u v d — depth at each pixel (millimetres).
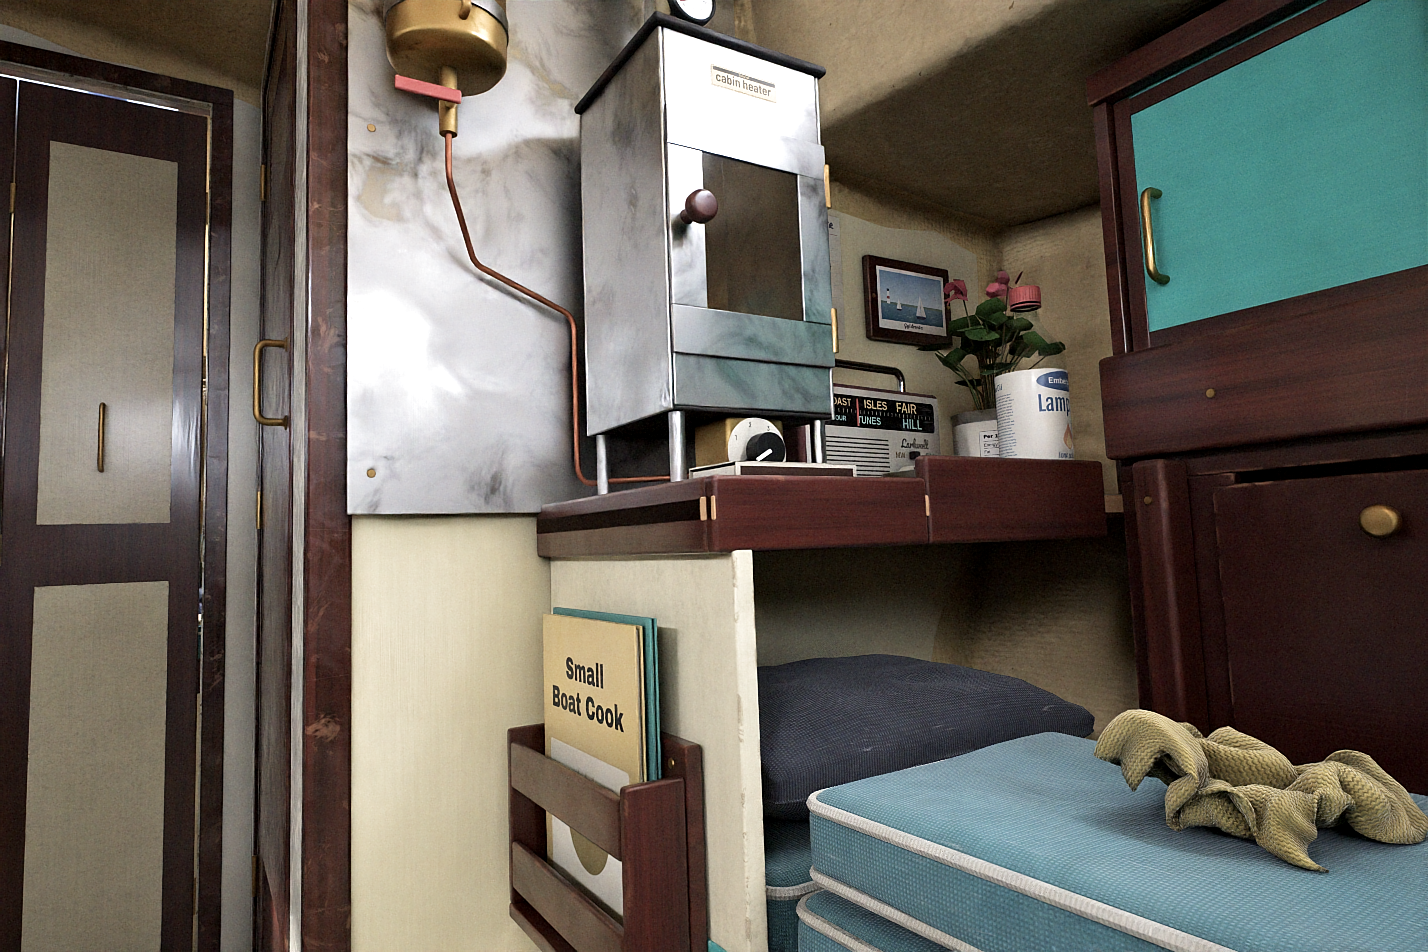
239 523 1503
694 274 693
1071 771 548
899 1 857
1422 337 576
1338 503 624
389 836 744
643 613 667
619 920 614
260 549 1370
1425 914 330
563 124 882
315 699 721
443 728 777
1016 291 840
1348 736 616
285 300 1062
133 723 1414
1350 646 616
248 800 1469
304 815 713
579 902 610
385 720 752
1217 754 438
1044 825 446
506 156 846
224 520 1488
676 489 595
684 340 682
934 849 441
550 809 661
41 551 1374
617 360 762
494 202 834
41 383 1395
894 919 463
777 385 734
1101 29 774
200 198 1542
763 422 726
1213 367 694
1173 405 721
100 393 1434
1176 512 714
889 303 1107
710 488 556
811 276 758
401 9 719
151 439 1466
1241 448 695
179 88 1516
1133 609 772
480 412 807
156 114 1518
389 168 784
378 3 794
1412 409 580
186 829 1439
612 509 686
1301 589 644
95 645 1398
